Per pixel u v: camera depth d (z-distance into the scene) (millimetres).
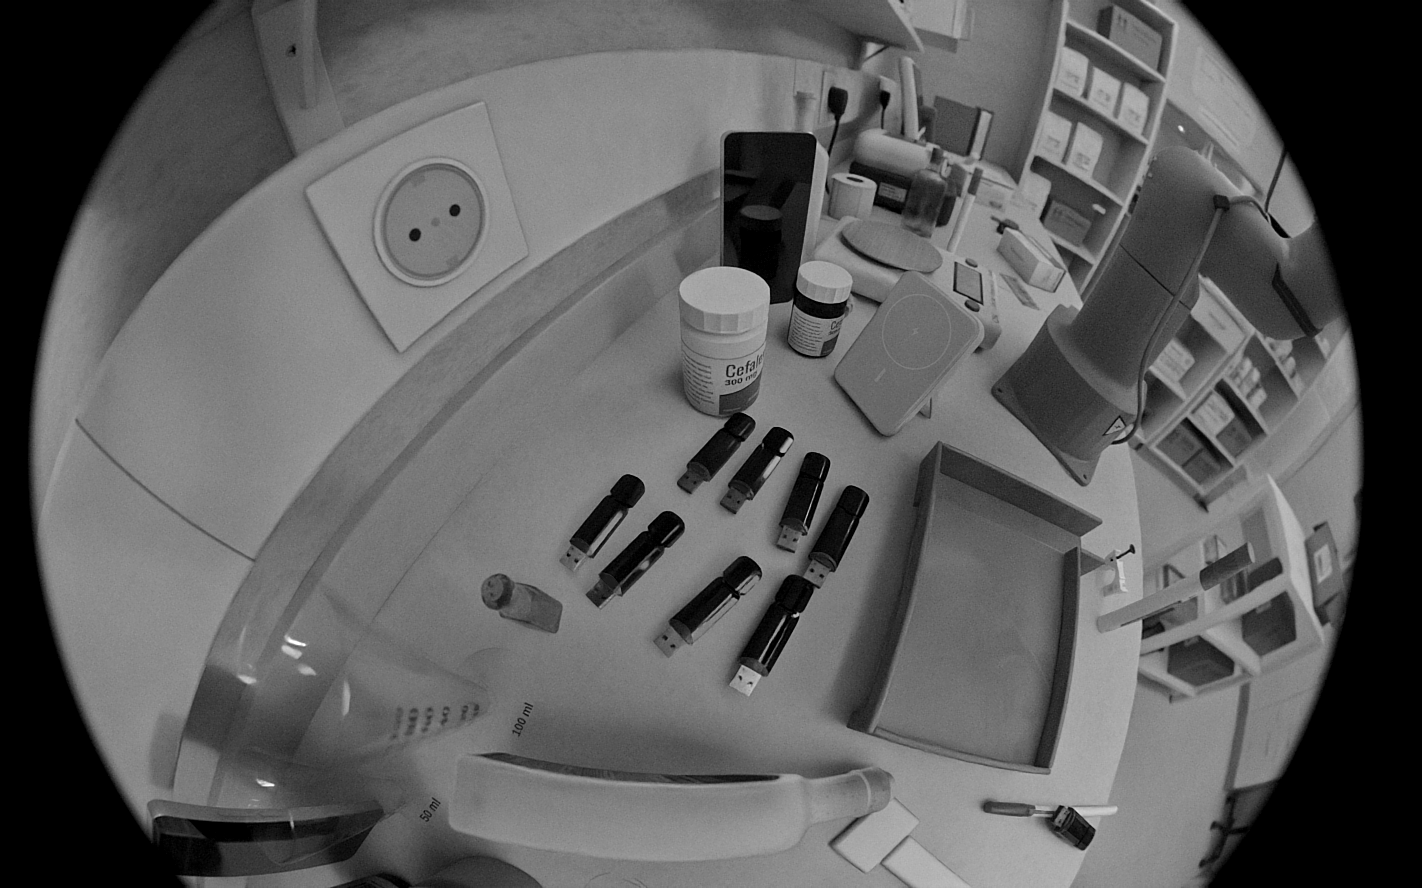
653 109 183
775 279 327
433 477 212
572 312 265
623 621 201
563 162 158
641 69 155
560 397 294
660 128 199
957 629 172
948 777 138
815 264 267
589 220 197
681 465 255
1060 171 884
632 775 127
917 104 465
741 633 196
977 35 644
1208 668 375
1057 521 207
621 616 202
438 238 123
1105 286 166
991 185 559
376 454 182
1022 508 220
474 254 141
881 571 210
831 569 206
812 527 228
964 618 174
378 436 179
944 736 141
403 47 75
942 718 146
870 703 152
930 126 682
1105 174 729
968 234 490
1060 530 207
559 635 196
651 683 182
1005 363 309
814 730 164
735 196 252
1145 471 1185
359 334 114
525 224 162
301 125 59
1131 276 137
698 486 242
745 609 203
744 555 220
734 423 262
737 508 229
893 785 128
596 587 205
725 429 262
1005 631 166
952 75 870
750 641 186
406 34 70
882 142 429
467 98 96
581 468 257
